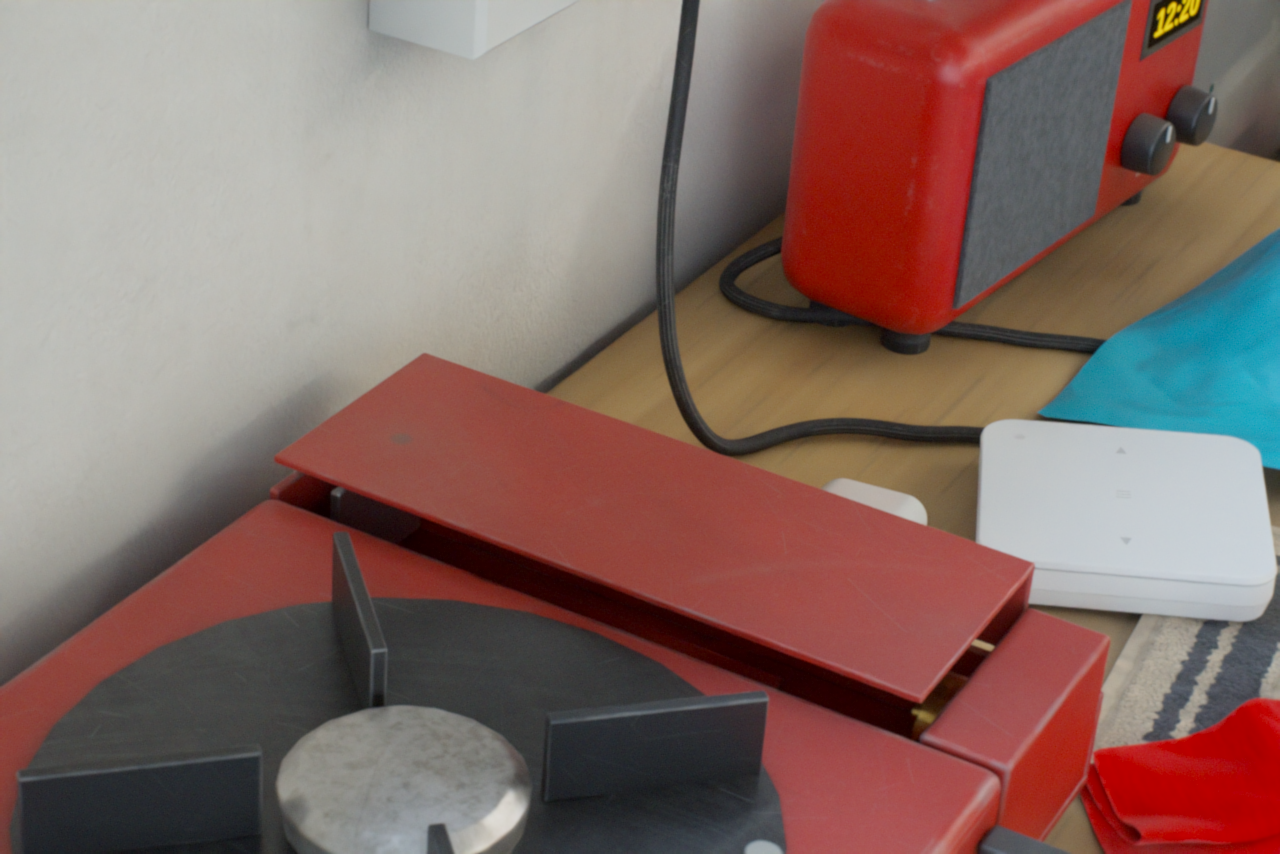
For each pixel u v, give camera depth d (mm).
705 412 1115
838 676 922
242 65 870
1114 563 990
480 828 726
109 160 822
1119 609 998
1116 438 1074
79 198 815
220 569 854
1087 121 1196
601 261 1154
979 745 802
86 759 761
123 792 719
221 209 885
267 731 780
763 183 1286
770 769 784
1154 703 950
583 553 854
